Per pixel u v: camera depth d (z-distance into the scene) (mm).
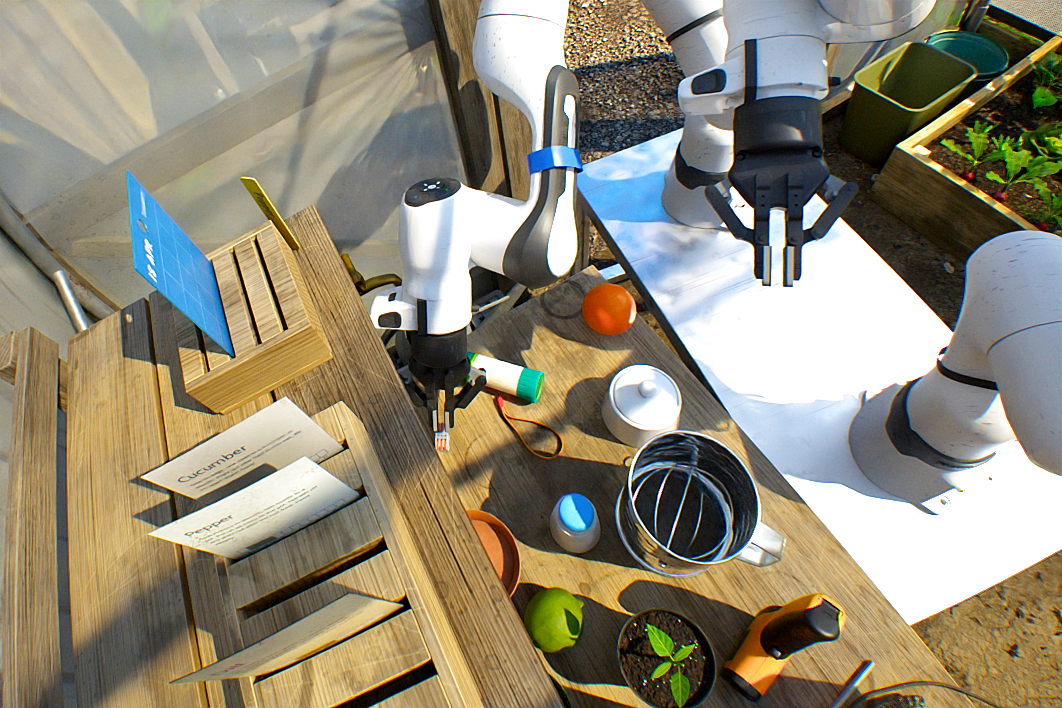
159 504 382
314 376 408
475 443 740
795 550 545
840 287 829
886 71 1499
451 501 322
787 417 747
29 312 998
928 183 1285
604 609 575
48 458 406
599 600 582
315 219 513
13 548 332
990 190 1215
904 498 632
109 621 338
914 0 381
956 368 509
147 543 366
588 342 776
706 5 676
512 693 254
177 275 354
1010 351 424
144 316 508
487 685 259
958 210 1234
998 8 1554
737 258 921
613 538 616
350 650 246
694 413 670
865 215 1467
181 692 299
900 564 594
